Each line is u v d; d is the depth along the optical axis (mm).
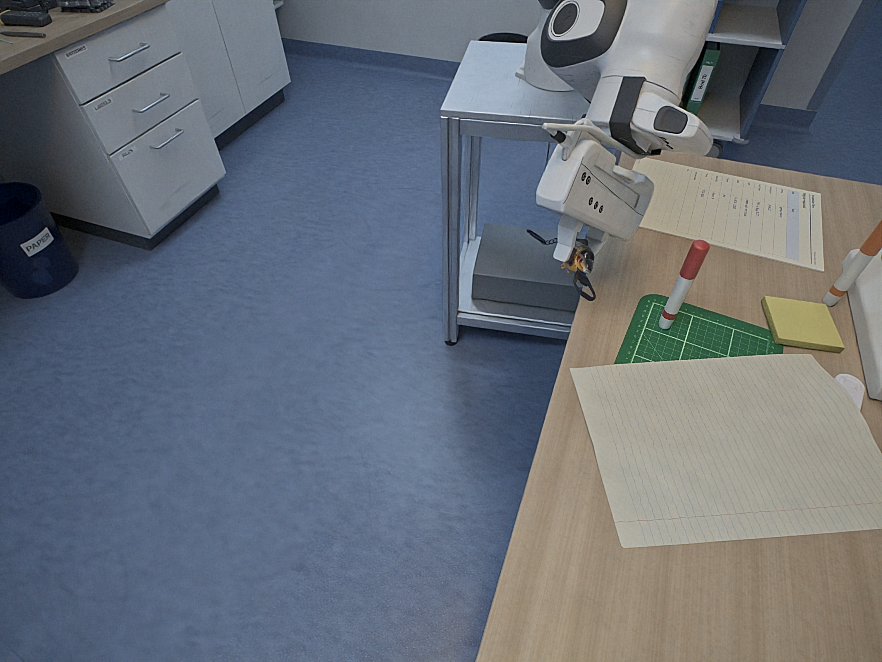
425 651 1065
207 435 1412
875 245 599
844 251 751
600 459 532
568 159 498
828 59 2269
